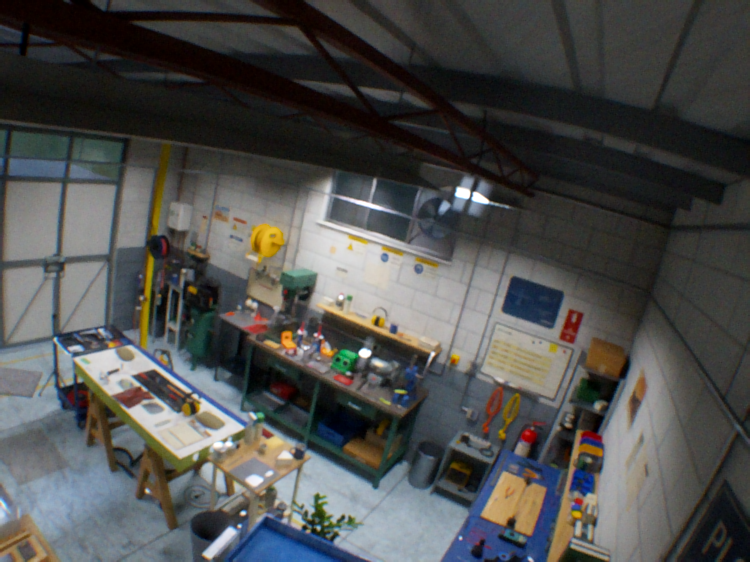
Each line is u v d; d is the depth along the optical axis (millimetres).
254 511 2578
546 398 3750
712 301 1532
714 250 1694
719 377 1189
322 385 4886
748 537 725
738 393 1002
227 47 1851
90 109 466
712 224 1835
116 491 2921
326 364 4311
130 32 512
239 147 651
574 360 3620
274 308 4941
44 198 4180
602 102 1247
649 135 1189
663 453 1466
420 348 4078
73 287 4825
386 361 4486
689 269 2107
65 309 4783
